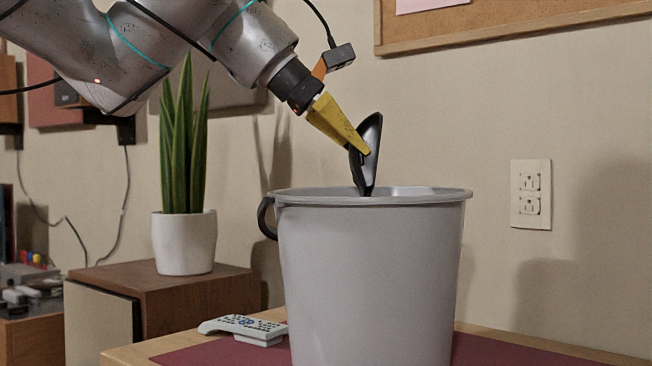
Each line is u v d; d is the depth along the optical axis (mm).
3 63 2430
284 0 1400
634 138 893
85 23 669
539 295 1003
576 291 960
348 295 730
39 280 1780
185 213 1357
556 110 971
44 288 1740
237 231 1555
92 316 1298
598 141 928
